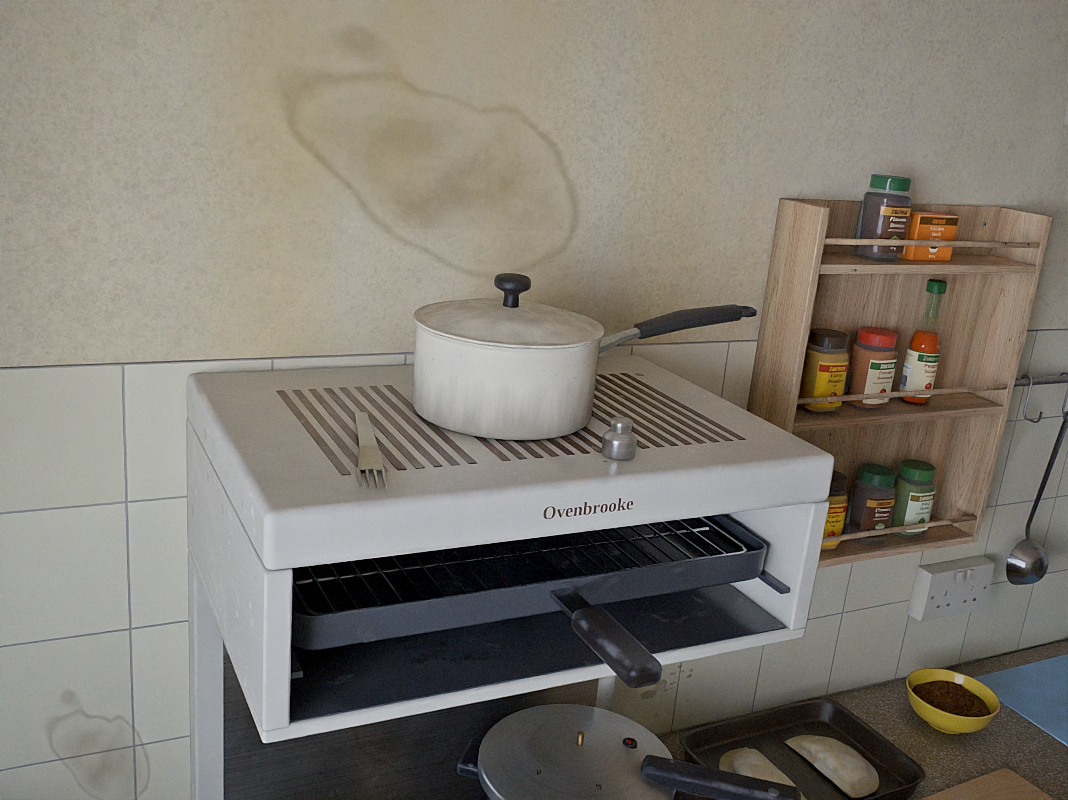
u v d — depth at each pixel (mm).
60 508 1074
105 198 1009
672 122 1259
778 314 1368
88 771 1175
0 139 955
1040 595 1882
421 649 962
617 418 950
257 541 804
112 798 1198
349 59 1070
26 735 1131
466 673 930
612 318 1306
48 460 1054
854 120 1378
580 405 996
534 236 1224
